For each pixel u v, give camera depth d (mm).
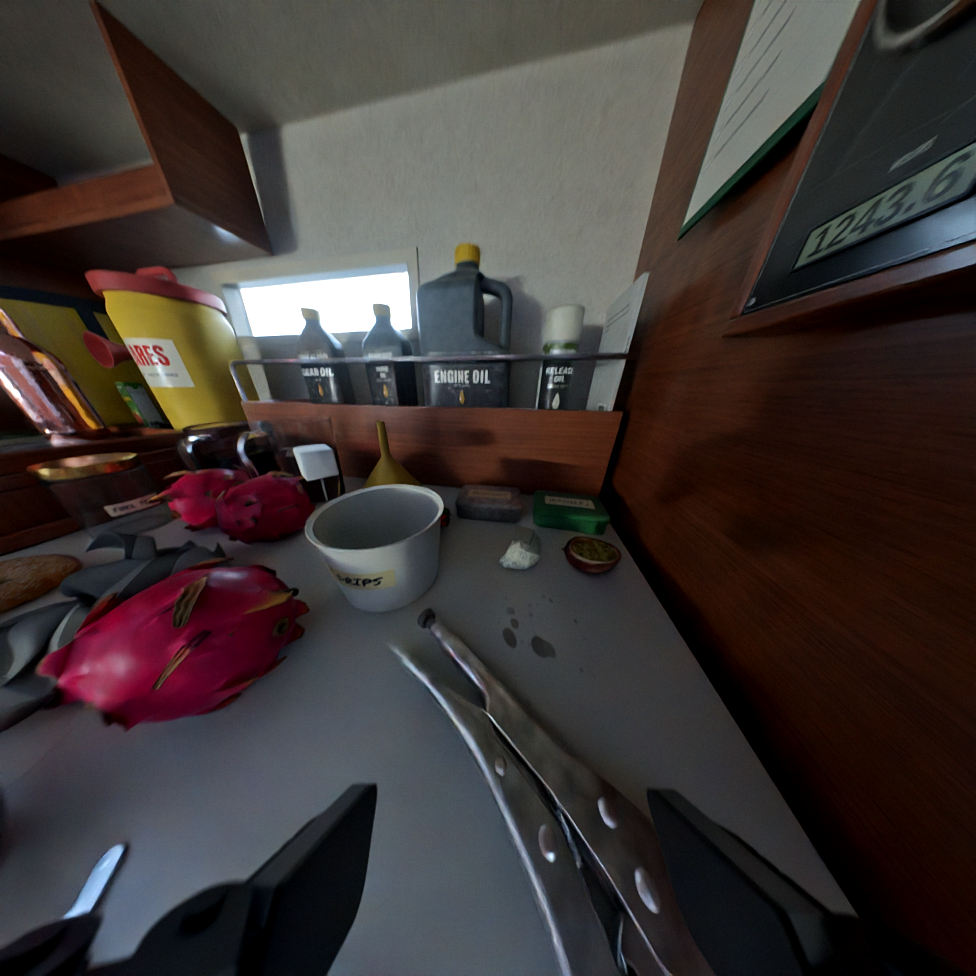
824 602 135
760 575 171
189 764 130
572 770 119
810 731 136
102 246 541
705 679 171
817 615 138
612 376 376
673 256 322
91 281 415
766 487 173
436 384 443
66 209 459
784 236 143
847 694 123
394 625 207
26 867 102
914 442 110
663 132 373
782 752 148
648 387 353
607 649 190
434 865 103
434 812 116
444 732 143
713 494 218
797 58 164
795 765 141
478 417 416
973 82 84
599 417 374
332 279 604
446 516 336
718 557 206
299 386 703
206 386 515
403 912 94
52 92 437
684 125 328
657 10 322
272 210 543
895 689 108
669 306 320
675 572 257
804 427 153
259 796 120
